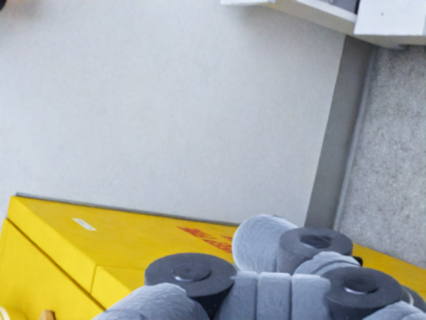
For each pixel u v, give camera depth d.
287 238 0.227
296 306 0.165
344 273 0.177
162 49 1.542
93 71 1.471
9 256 1.172
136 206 1.570
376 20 1.483
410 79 1.714
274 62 1.695
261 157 1.718
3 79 1.378
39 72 1.413
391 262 1.449
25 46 1.389
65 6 1.418
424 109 1.661
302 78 1.743
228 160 1.672
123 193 1.549
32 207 1.164
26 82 1.402
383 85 1.793
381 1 1.478
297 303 0.165
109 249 0.972
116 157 1.528
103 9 1.460
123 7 1.481
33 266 1.055
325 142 1.806
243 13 1.631
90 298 0.860
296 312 0.164
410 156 1.677
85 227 1.093
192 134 1.613
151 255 0.996
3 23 1.359
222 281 0.170
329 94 1.794
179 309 0.158
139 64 1.521
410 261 1.623
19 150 1.417
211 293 0.164
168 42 1.547
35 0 1.384
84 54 1.455
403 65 1.742
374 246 1.732
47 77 1.423
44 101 1.428
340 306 0.163
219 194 1.674
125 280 0.818
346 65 1.802
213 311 0.166
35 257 1.053
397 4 1.435
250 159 1.703
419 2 1.381
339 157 1.836
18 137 1.412
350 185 1.842
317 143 1.798
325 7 1.493
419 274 1.361
